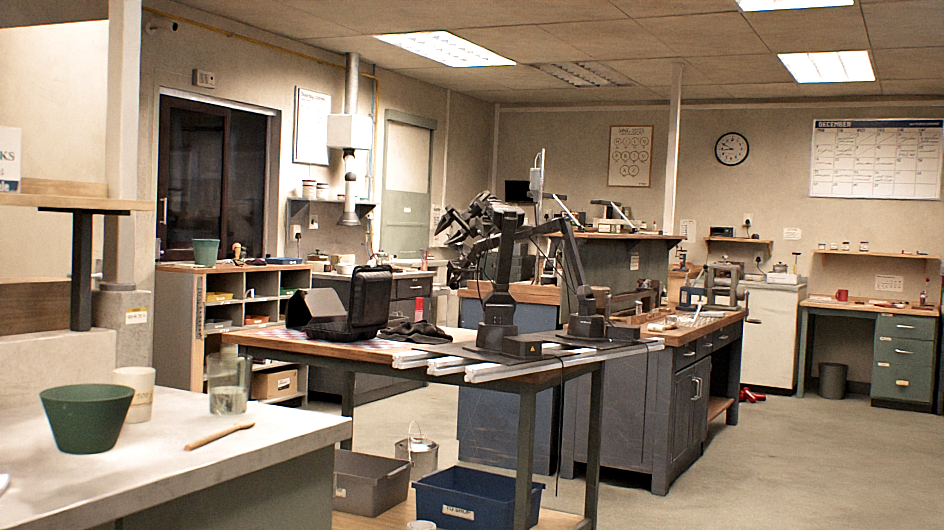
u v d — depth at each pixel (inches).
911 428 246.10
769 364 286.81
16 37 149.05
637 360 174.57
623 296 192.68
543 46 236.82
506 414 187.13
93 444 57.15
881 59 233.83
